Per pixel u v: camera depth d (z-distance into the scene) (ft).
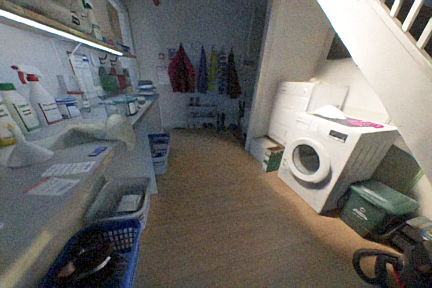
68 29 2.166
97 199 3.430
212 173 5.992
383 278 2.782
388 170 4.687
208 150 7.814
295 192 5.246
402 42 2.220
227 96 10.643
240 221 4.064
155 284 2.756
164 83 9.183
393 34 2.312
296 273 3.039
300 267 3.141
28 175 1.235
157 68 8.732
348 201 4.017
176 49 8.589
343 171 3.729
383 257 2.991
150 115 6.877
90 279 2.269
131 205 3.387
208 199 4.721
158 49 8.366
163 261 3.099
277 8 5.308
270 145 6.779
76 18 2.248
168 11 7.759
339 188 4.096
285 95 6.191
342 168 3.669
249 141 7.646
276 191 5.238
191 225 3.875
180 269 2.989
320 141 4.174
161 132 7.374
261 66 6.087
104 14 4.843
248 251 3.372
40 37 2.483
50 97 2.218
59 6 1.944
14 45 2.074
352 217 3.972
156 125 7.155
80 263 2.366
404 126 2.303
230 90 9.375
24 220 0.877
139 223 2.941
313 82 5.380
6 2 1.378
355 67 5.393
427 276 2.434
